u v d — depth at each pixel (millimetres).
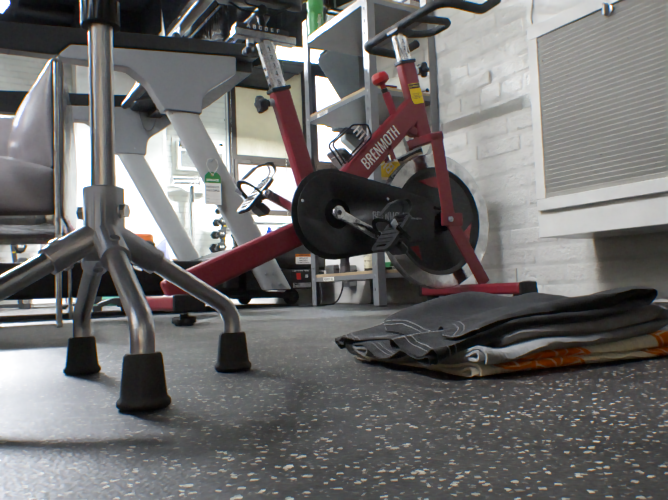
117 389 505
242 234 2961
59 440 329
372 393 439
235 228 2949
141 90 3199
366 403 401
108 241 489
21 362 761
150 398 404
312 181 1925
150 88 2790
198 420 368
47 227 1973
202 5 5122
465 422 335
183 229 3770
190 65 2876
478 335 495
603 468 244
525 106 2288
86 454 297
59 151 1732
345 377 523
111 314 2724
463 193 2307
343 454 279
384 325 649
